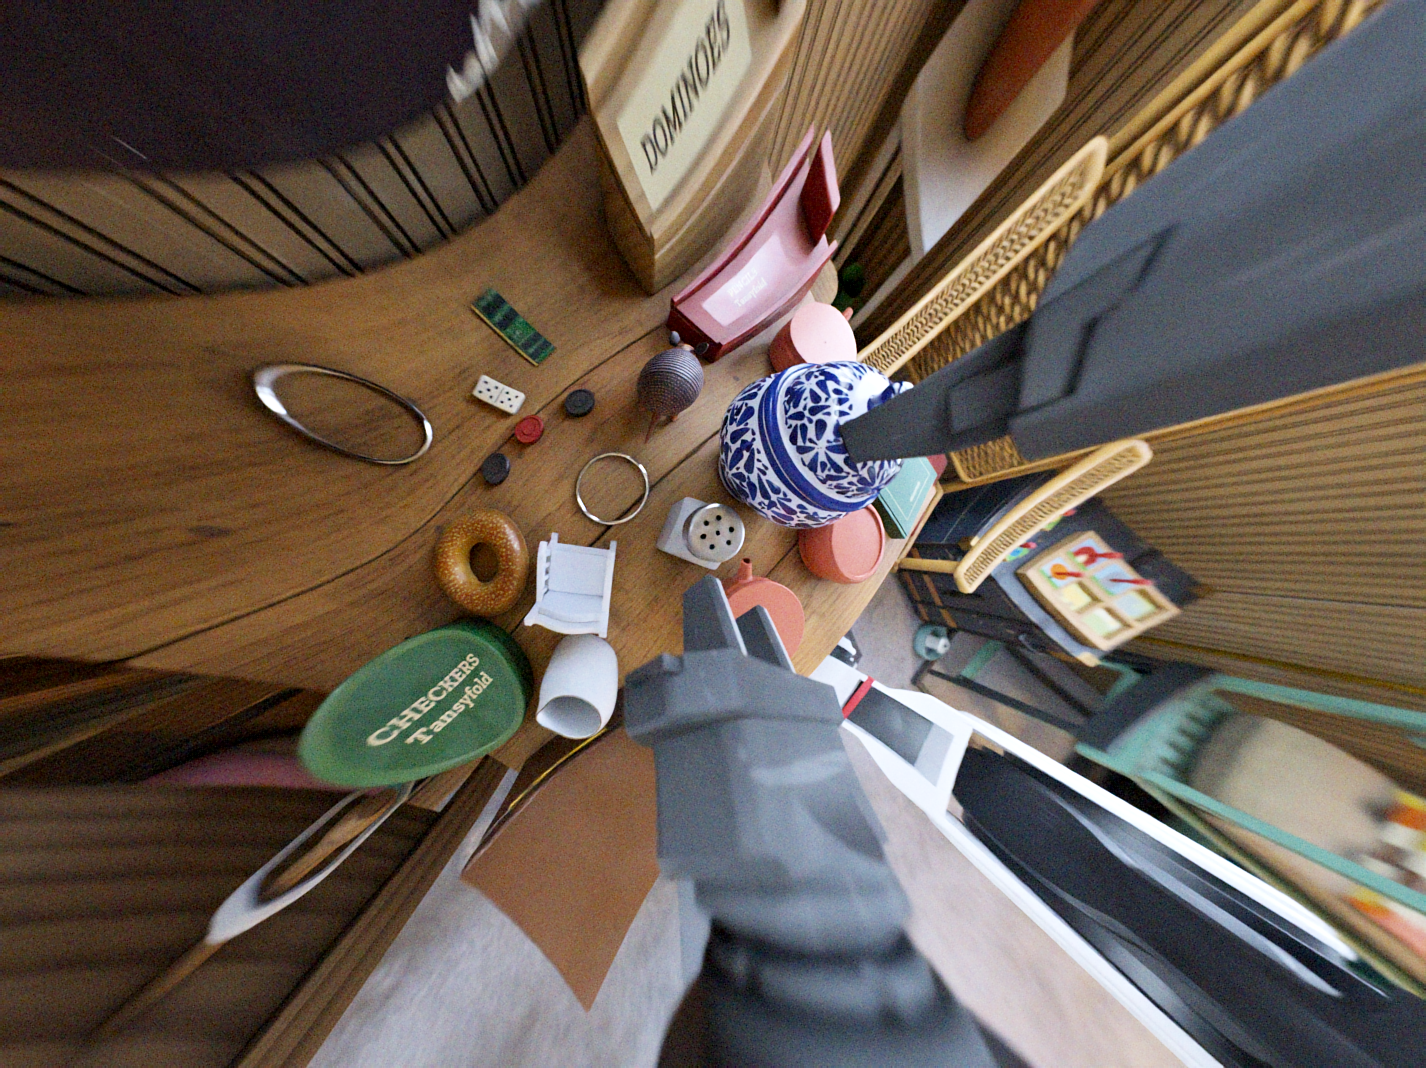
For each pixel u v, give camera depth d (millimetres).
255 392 215
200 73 181
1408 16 65
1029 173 784
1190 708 1097
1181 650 1338
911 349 499
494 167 241
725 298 256
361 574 229
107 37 174
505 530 231
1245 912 335
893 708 448
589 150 259
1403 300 62
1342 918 1068
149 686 490
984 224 826
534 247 249
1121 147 557
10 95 175
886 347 488
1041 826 357
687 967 833
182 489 216
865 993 62
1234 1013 309
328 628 229
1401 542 965
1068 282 72
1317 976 329
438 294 234
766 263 265
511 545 233
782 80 261
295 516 222
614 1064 1097
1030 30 635
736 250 254
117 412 212
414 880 266
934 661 1412
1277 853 1008
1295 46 513
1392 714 1036
